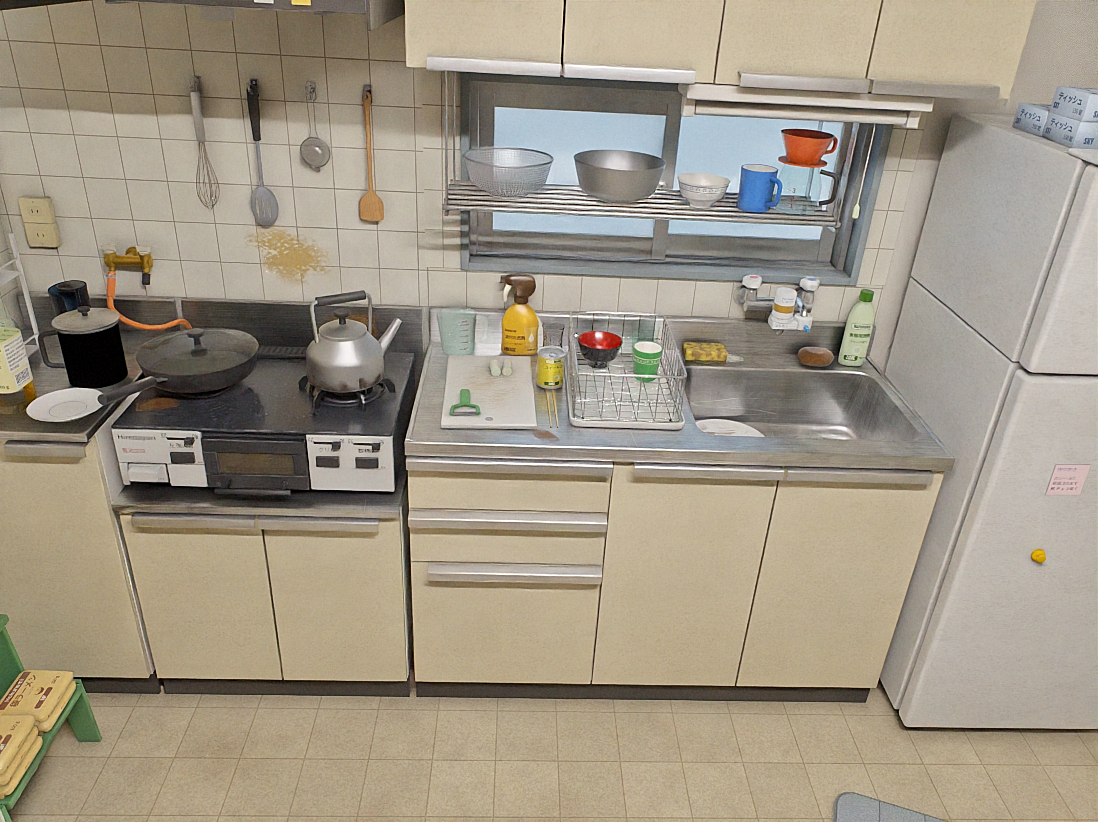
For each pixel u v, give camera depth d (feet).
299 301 7.252
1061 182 5.240
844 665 7.110
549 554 6.454
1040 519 6.075
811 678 7.169
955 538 6.396
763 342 7.509
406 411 6.784
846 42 5.355
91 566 6.363
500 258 7.242
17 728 5.635
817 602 6.771
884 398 6.990
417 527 6.294
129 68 6.339
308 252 7.049
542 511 6.279
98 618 6.602
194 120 6.421
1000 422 5.812
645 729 7.073
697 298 7.361
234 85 6.419
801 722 7.228
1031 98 6.666
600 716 7.168
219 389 6.403
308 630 6.732
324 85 6.441
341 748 6.745
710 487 6.212
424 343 7.482
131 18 6.180
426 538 6.344
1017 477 5.895
